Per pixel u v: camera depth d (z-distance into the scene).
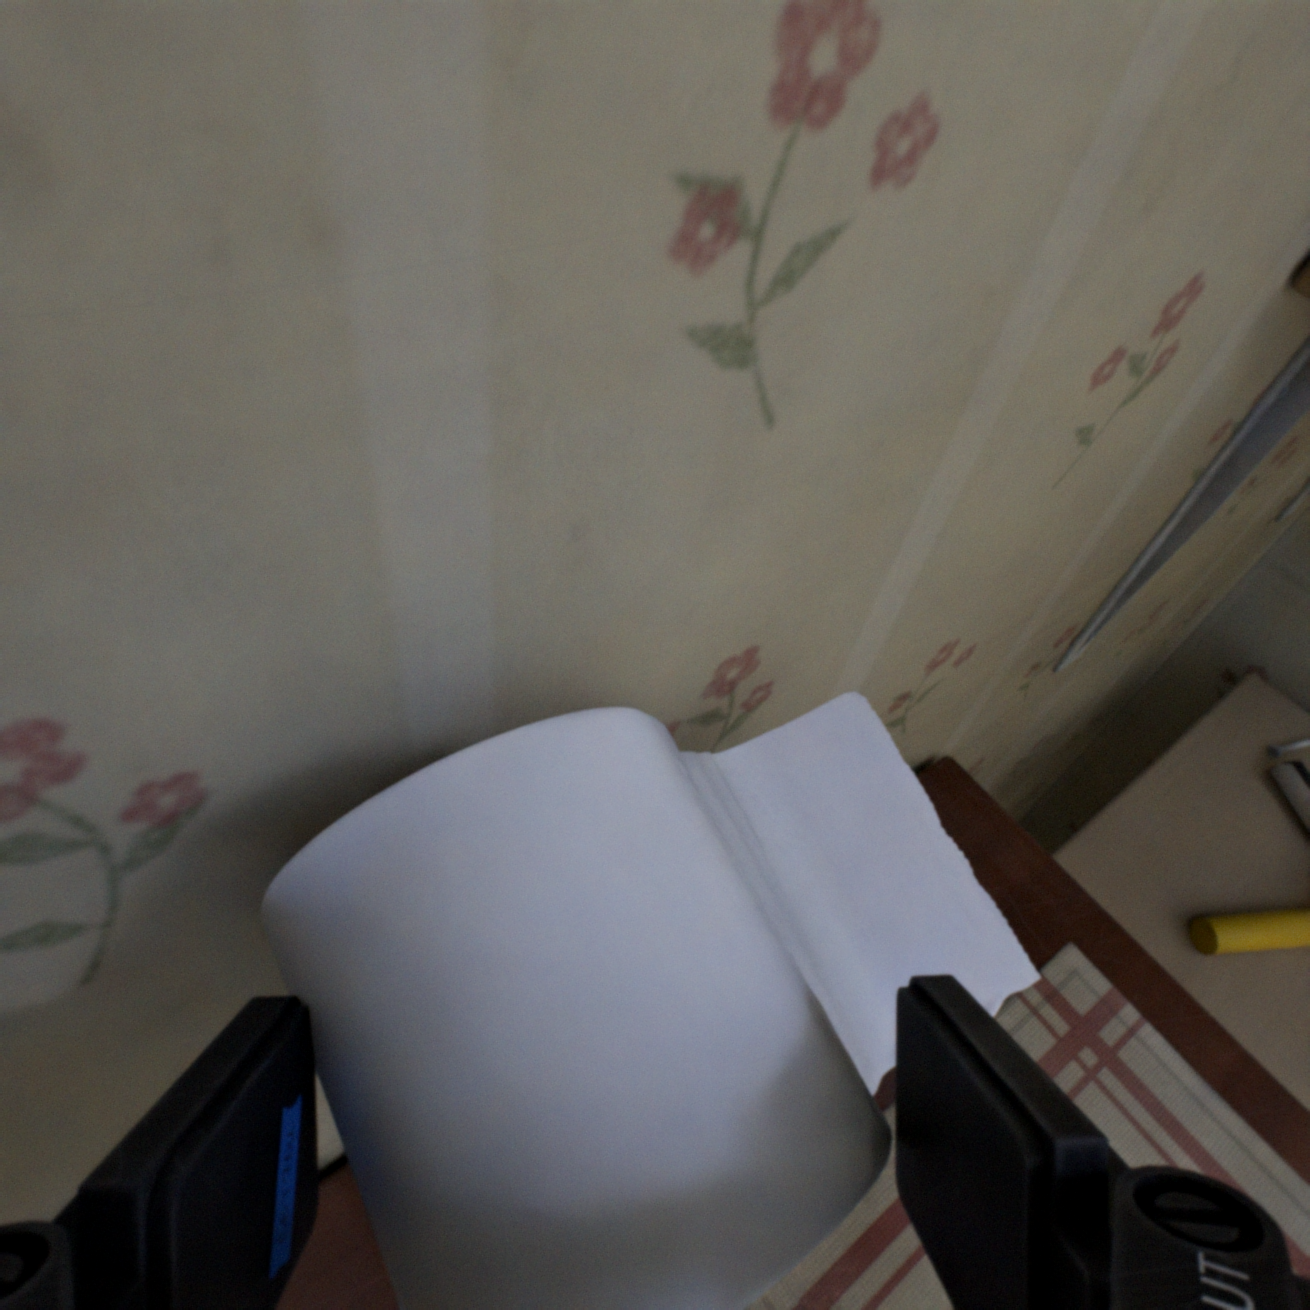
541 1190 0.094
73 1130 0.174
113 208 0.072
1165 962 0.514
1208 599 0.663
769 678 0.231
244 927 0.160
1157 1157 0.322
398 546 0.117
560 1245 0.092
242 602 0.108
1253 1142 0.330
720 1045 0.103
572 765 0.116
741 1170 0.096
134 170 0.071
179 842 0.132
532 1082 0.097
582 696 0.177
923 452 0.194
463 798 0.110
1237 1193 0.077
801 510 0.178
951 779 0.417
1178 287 0.216
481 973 0.102
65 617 0.095
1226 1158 0.325
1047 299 0.179
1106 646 0.526
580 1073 0.098
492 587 0.136
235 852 0.143
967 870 0.191
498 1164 0.096
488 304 0.100
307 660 0.122
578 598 0.152
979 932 0.184
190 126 0.071
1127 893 0.540
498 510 0.124
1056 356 0.201
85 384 0.080
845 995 0.170
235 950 0.164
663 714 0.206
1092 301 0.192
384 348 0.096
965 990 0.112
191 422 0.088
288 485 0.100
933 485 0.209
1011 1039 0.100
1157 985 0.365
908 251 0.140
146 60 0.067
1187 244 0.202
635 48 0.089
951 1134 0.100
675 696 0.203
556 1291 0.091
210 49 0.069
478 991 0.101
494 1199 0.095
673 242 0.110
